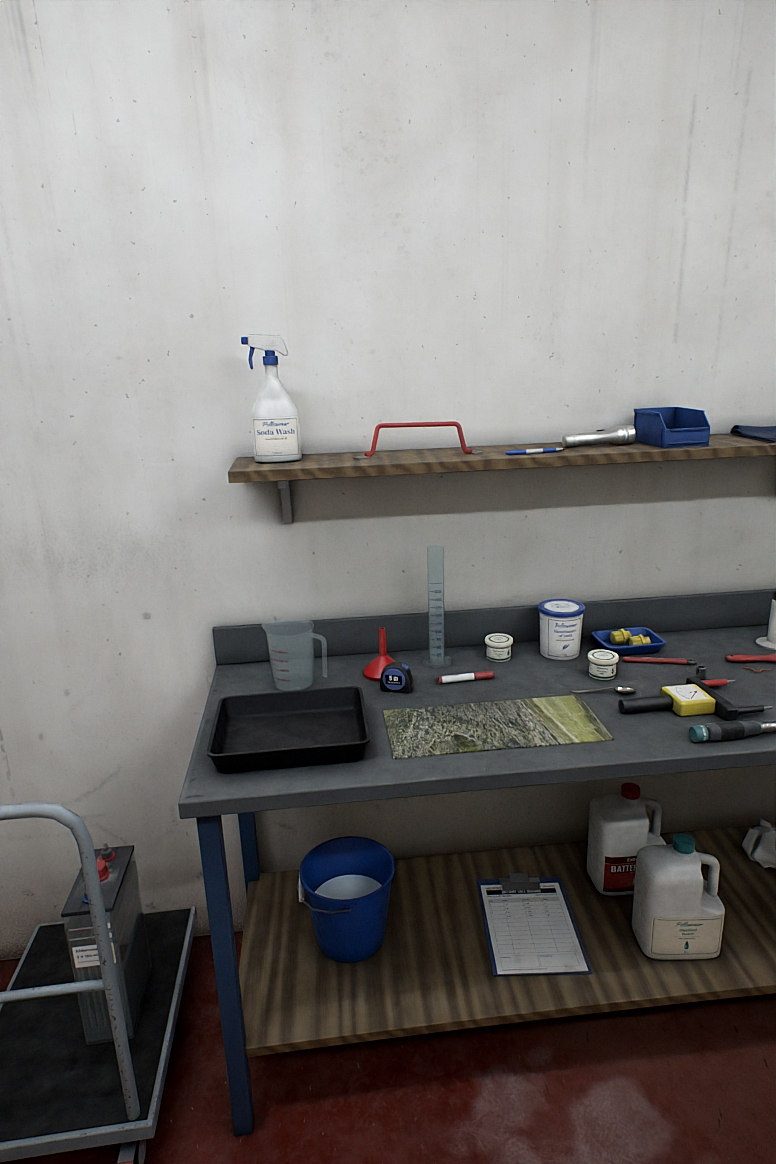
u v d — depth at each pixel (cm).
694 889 168.1
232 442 174.5
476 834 216.5
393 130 158.8
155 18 148.4
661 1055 176.6
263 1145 159.8
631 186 167.6
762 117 166.5
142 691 191.0
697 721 153.5
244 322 166.9
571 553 193.0
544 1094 168.3
